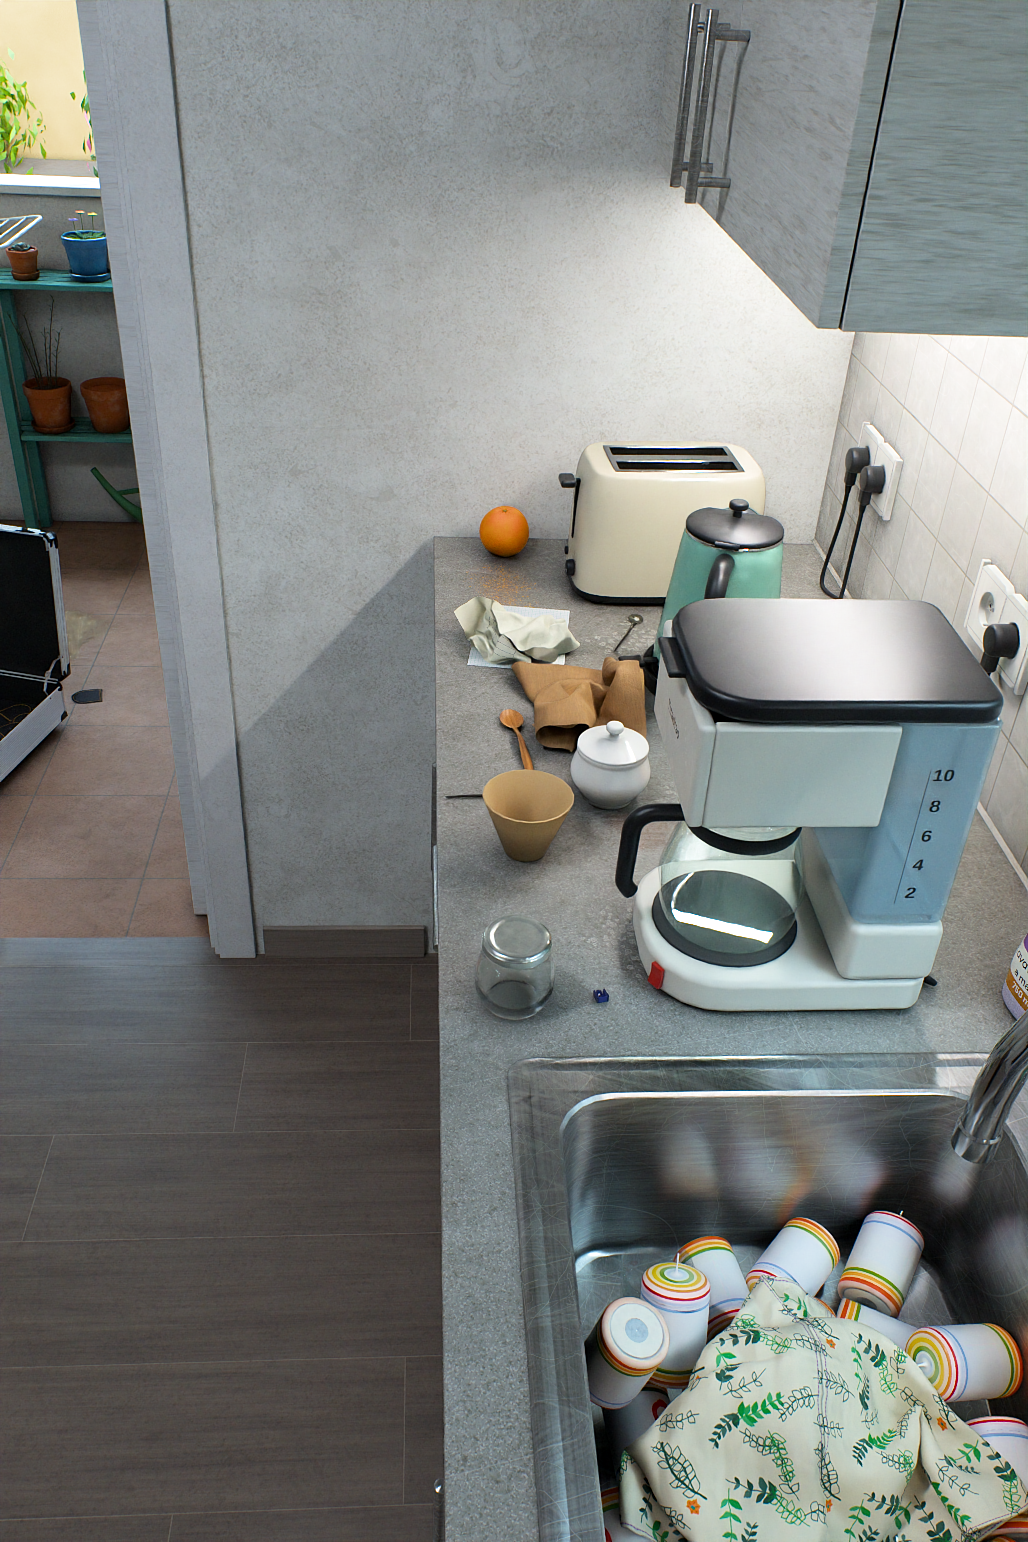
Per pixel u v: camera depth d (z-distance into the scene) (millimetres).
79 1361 1752
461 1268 896
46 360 3665
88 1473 1628
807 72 999
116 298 1842
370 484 1916
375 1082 2195
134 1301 1831
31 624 3014
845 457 1861
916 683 961
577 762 1353
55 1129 2079
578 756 1353
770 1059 1071
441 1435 1690
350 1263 1899
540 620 1618
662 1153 1071
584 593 1779
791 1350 919
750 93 1174
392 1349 1788
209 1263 1888
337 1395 1729
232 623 2037
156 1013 2307
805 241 1002
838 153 923
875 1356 964
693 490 1694
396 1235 1943
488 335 1799
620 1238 1126
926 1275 1124
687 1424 899
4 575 2969
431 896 2393
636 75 1621
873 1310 1040
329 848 2313
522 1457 787
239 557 1972
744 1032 1102
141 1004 2324
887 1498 903
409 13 1567
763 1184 1100
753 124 1162
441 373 1826
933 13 853
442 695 1555
